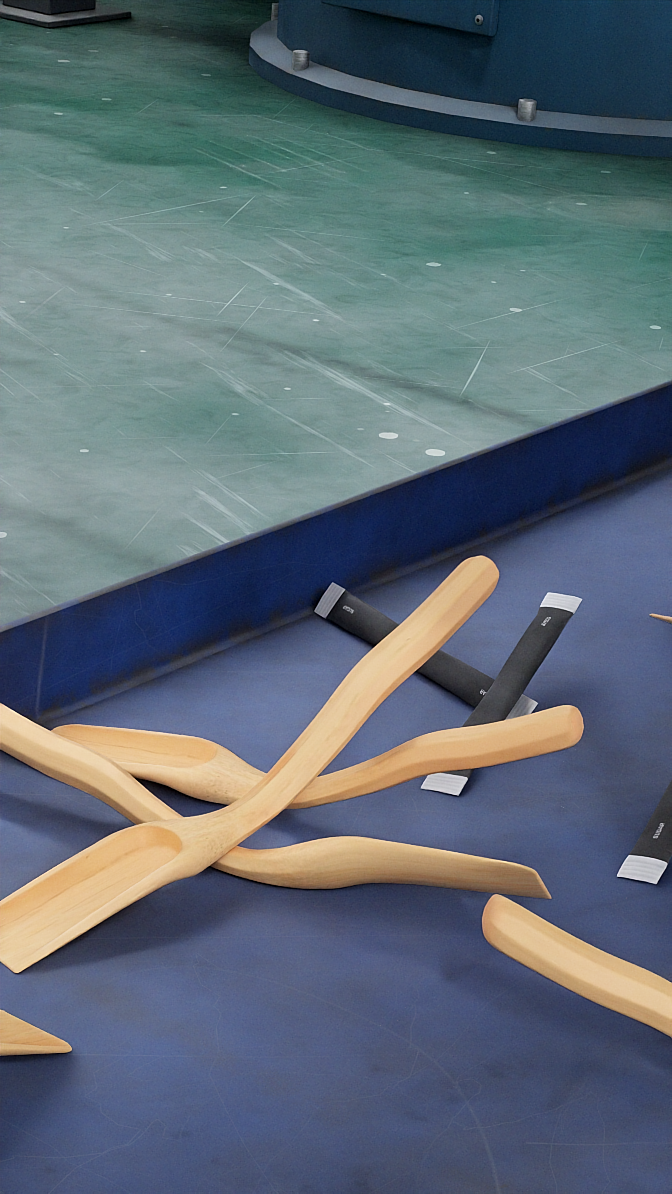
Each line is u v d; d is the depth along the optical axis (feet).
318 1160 1.883
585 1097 1.983
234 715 2.588
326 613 2.833
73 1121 1.909
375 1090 1.973
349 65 8.710
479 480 3.059
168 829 2.221
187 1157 1.876
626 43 8.234
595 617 2.890
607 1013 2.100
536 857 2.345
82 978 2.099
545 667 2.750
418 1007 2.090
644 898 2.286
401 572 2.975
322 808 2.409
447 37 8.404
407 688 2.676
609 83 8.283
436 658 2.687
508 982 2.136
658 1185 1.881
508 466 3.101
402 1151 1.900
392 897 2.258
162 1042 2.017
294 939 2.179
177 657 2.695
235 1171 1.864
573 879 2.310
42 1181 1.838
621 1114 1.964
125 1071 1.976
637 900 2.281
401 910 2.238
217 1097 1.951
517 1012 2.092
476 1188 1.863
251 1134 1.908
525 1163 1.896
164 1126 1.911
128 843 2.223
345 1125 1.927
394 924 2.214
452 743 2.254
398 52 8.532
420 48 8.473
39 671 2.529
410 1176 1.871
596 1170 1.893
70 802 2.388
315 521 2.821
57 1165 1.857
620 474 3.320
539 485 3.170
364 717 2.285
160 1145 1.888
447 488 3.009
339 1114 1.940
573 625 2.864
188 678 2.665
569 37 8.252
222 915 2.210
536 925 1.877
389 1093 1.971
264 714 2.595
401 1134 1.921
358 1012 2.077
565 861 2.341
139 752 2.467
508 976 2.145
